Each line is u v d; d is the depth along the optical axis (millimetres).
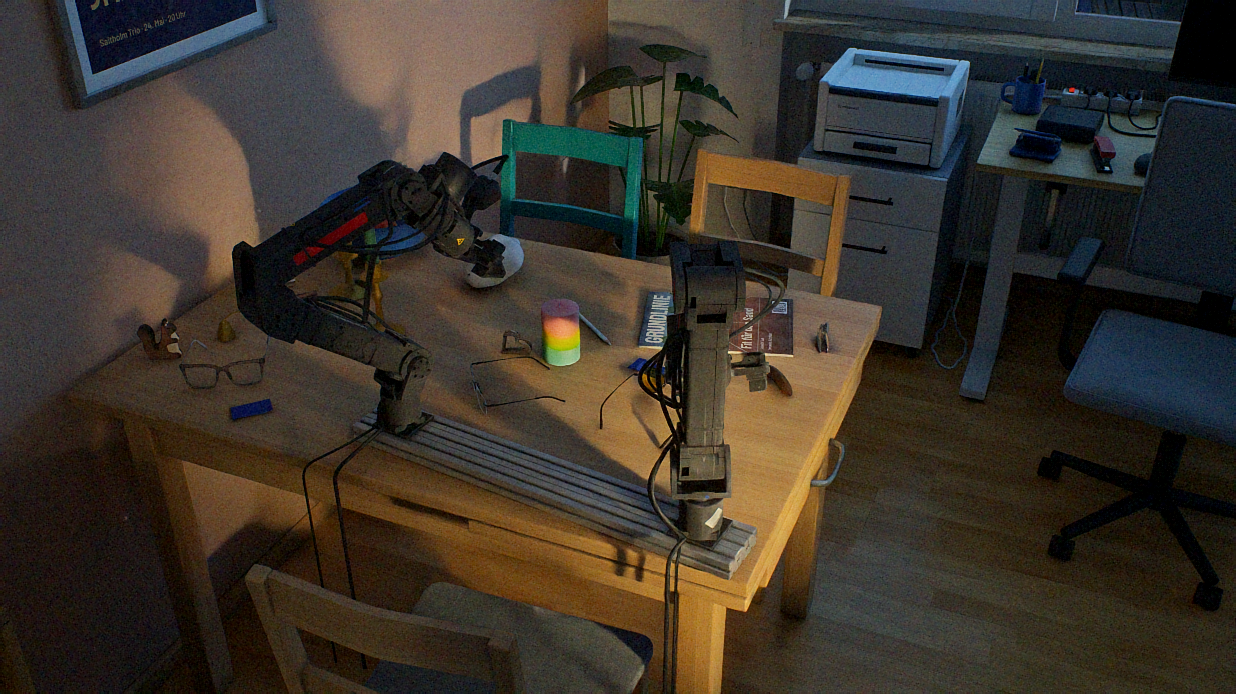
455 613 1952
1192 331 2721
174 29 2081
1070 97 3288
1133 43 3384
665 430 1885
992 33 3480
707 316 1449
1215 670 2431
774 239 4103
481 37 3117
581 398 1967
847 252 3375
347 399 1968
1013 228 3268
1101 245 2649
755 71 3751
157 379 2026
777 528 1687
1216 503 2745
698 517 1575
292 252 1565
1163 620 2557
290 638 1506
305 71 2460
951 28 3528
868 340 2160
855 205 3296
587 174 3970
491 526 1726
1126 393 2499
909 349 3487
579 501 1685
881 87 3270
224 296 2287
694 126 3615
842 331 2157
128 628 2299
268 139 2393
